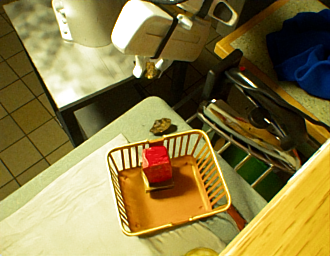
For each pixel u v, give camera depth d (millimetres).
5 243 515
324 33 673
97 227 537
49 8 907
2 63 1713
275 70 688
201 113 635
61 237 526
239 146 621
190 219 469
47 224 533
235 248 116
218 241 541
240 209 569
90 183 568
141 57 545
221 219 559
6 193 1417
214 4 499
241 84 532
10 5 901
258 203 577
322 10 756
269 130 586
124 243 529
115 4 821
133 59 851
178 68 937
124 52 491
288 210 123
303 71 660
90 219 542
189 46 592
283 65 667
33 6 906
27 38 855
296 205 124
